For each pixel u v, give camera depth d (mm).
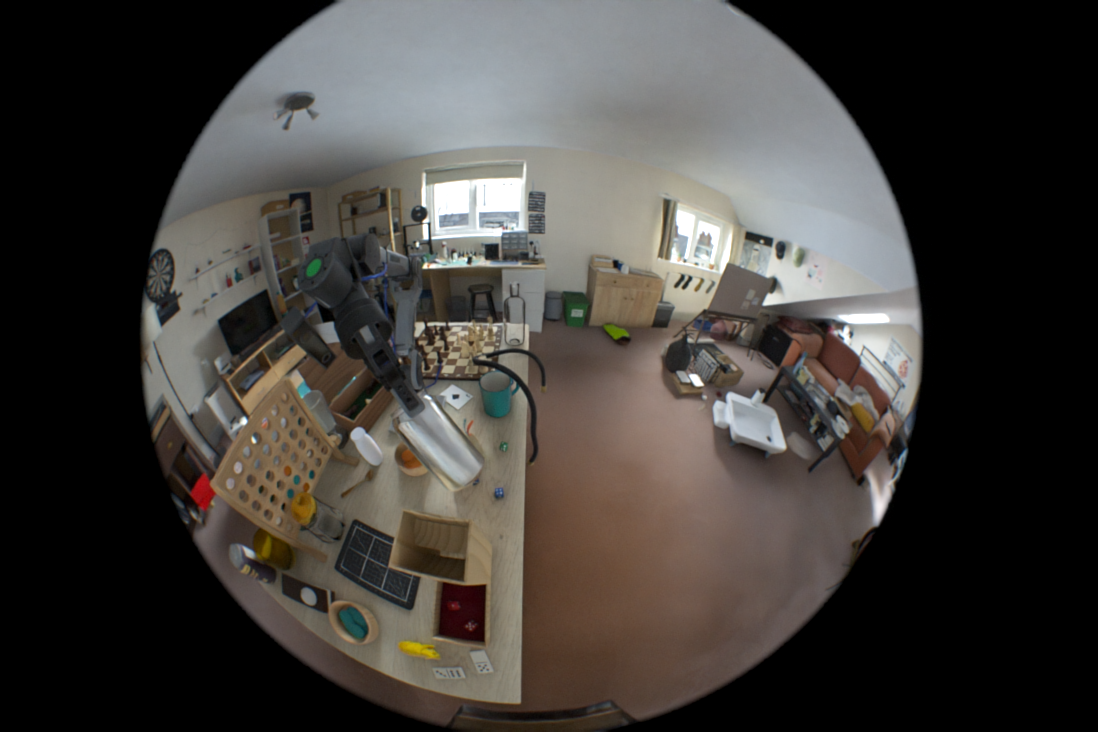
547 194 2253
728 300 1898
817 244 895
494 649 115
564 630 396
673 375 1843
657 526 799
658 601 441
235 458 92
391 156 1679
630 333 2611
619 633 341
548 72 610
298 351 1637
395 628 107
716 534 653
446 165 2038
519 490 394
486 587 203
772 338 2062
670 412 1505
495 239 2538
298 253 1653
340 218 1943
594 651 277
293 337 159
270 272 1269
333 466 355
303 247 1782
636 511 896
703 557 567
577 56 447
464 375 682
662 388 1750
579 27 242
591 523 868
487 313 2948
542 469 1154
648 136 1229
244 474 99
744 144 669
